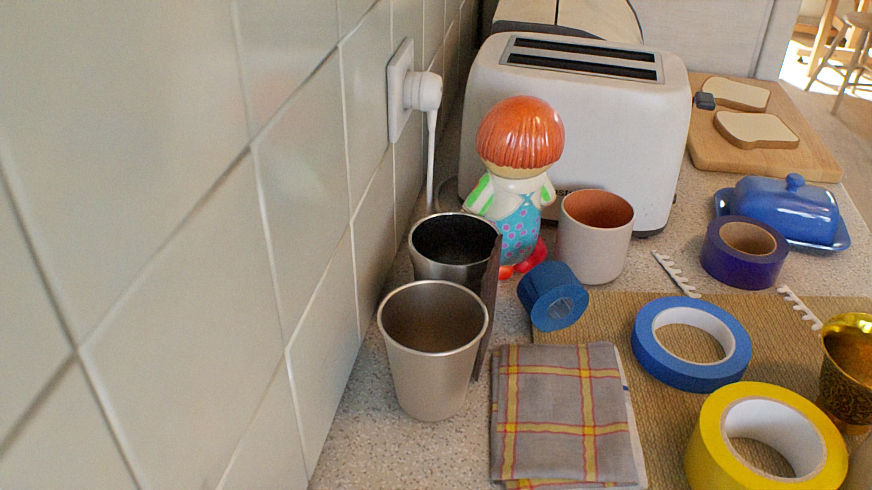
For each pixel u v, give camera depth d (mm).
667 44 1253
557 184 767
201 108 278
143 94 234
